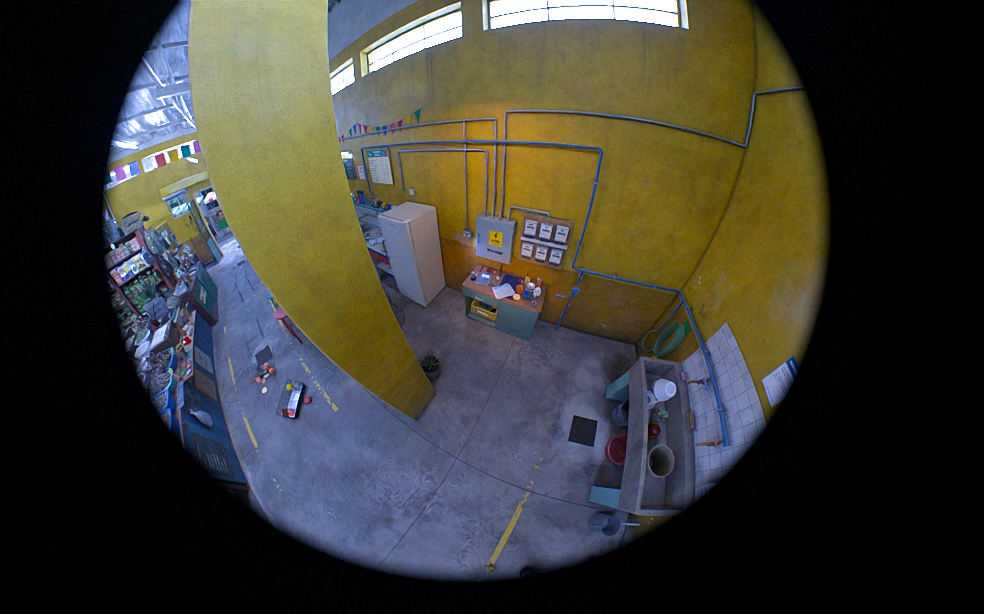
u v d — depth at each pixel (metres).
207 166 0.219
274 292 0.410
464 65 1.608
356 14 1.788
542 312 2.498
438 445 1.191
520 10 1.200
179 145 2.053
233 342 1.669
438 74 1.774
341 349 0.647
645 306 1.661
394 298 3.067
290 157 0.407
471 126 1.885
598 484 0.628
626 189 1.396
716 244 0.979
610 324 2.001
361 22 1.828
